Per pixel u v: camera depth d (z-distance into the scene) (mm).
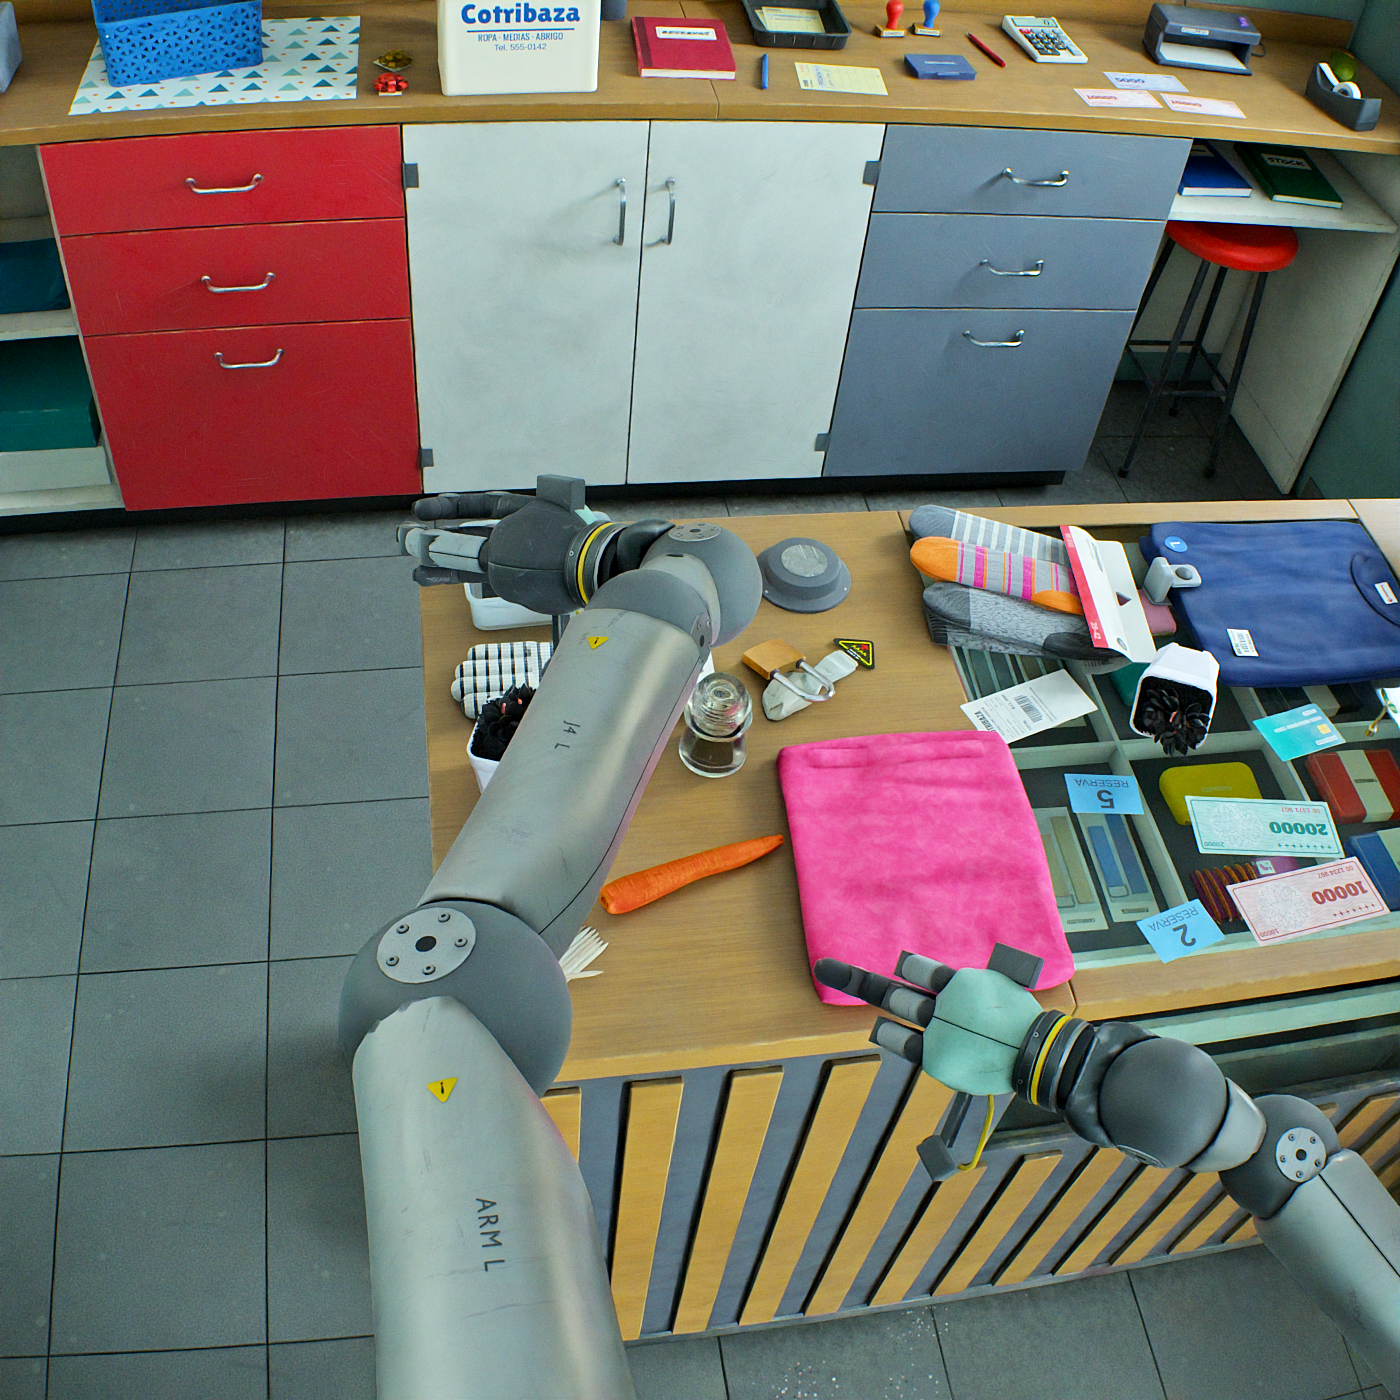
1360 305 2769
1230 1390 1829
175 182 2156
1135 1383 1832
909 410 2769
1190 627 1448
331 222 2263
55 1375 1714
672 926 1179
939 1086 1242
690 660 770
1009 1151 1422
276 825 2322
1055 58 2441
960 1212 1546
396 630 2629
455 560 934
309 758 2418
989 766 1292
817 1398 1796
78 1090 1984
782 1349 1836
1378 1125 1596
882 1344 1850
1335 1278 753
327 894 2244
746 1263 1562
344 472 2667
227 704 2480
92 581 2649
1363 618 1474
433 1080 520
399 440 2631
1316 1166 770
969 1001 849
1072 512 1573
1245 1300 1917
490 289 2414
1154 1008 1189
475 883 610
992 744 1308
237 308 2355
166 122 2073
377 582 2706
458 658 1354
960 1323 1876
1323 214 2599
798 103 2232
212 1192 1907
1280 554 1530
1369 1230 750
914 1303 1785
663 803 1262
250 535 2764
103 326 2331
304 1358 1771
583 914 660
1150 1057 802
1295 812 1315
